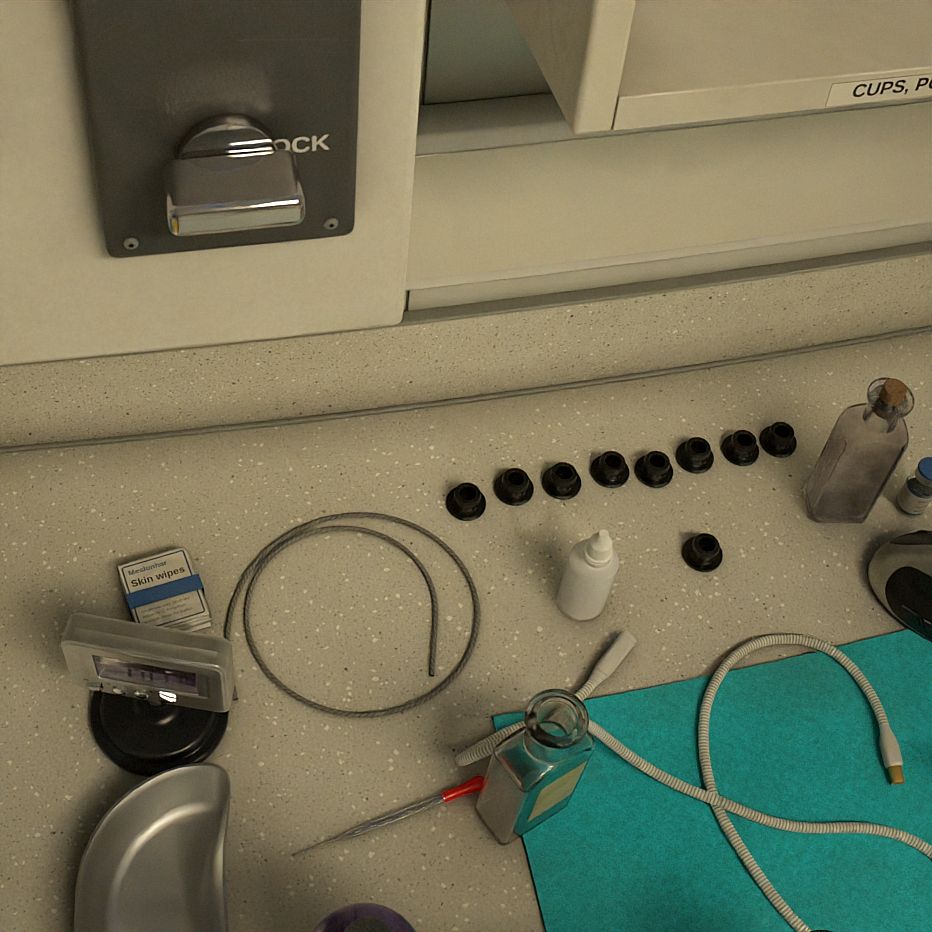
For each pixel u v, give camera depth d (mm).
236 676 779
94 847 654
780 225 842
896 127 796
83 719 756
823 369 964
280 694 767
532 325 914
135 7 350
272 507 886
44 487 905
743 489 876
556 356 941
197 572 844
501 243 816
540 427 935
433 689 766
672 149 782
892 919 612
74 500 895
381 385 936
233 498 894
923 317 981
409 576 835
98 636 696
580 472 899
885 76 499
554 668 772
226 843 654
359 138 406
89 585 837
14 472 916
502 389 959
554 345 932
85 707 762
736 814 677
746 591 807
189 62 364
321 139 388
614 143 772
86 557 855
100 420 924
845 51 509
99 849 657
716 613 796
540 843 674
